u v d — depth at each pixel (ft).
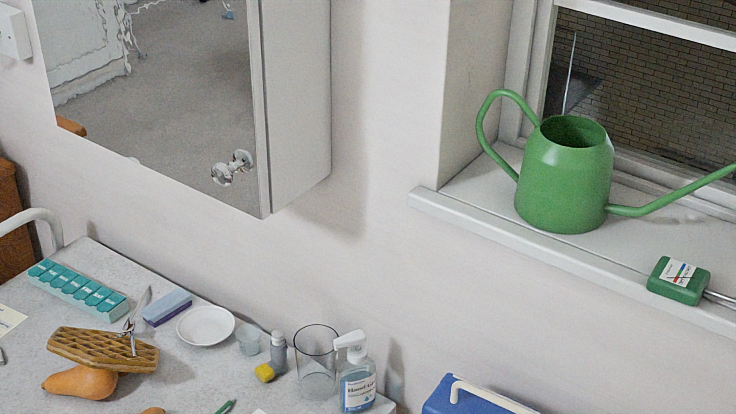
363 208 4.318
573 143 3.904
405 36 3.688
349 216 4.404
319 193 4.454
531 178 3.697
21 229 6.293
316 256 4.700
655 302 3.463
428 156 3.920
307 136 4.046
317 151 4.157
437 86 3.712
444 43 3.591
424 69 3.710
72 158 5.680
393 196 4.161
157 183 5.251
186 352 5.044
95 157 5.515
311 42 3.823
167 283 5.523
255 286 5.155
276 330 4.805
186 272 5.518
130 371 4.591
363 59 3.879
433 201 3.917
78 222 6.019
